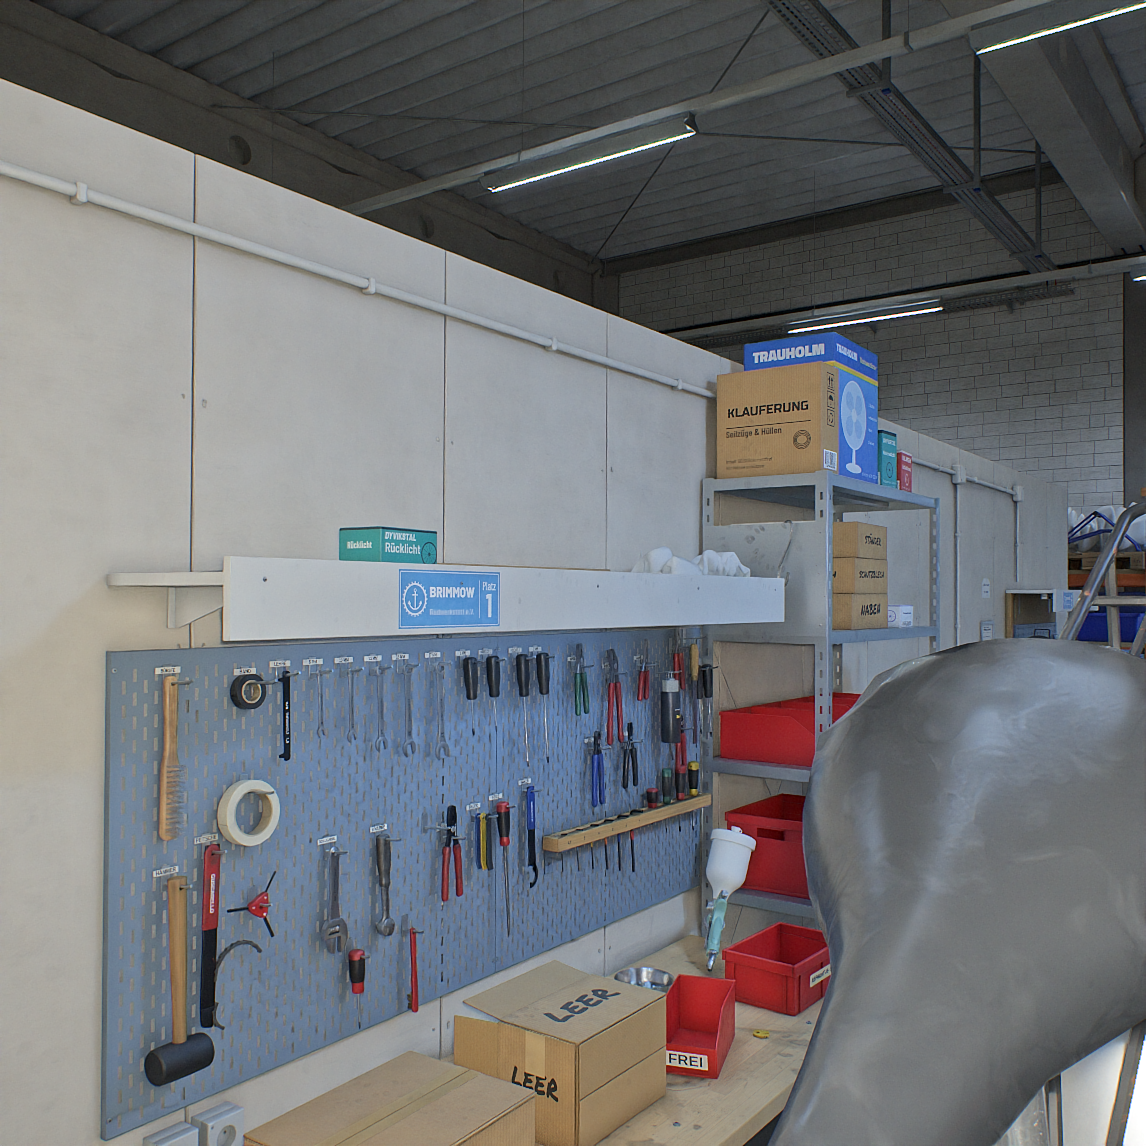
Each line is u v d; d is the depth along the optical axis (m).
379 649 2.158
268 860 1.956
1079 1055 0.368
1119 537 0.779
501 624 2.000
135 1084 1.723
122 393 1.728
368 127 9.760
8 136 1.583
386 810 2.171
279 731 1.957
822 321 10.281
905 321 11.405
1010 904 0.374
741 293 12.549
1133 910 0.369
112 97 8.151
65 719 1.649
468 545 2.400
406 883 2.216
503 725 2.496
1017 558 6.231
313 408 2.045
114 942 1.695
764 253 12.383
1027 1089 0.357
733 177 10.733
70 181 1.659
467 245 11.408
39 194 1.620
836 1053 0.347
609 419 2.856
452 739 2.331
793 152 10.037
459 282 2.380
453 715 2.334
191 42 8.243
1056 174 10.213
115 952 1.696
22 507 1.597
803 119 9.327
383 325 2.193
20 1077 1.591
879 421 4.478
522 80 8.741
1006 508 6.103
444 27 7.973
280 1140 1.569
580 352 2.710
